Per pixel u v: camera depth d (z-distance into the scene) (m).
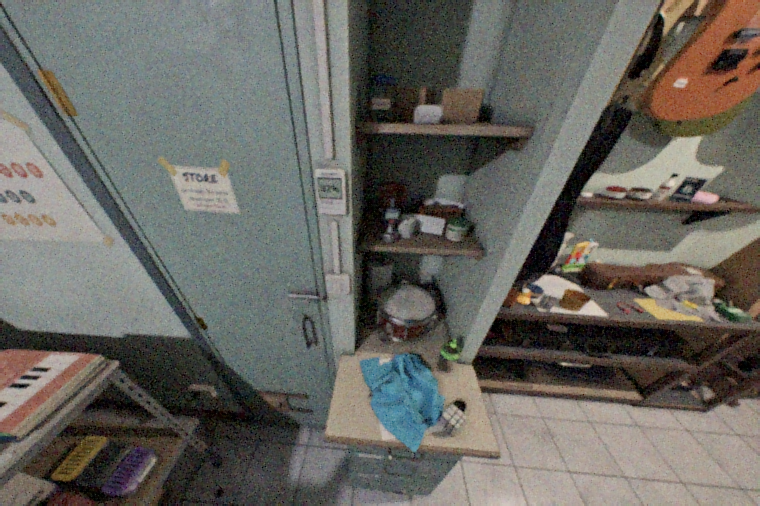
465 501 1.222
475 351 0.897
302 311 0.833
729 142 1.109
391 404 0.784
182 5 0.393
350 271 0.709
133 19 0.408
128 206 0.632
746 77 0.767
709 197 1.130
